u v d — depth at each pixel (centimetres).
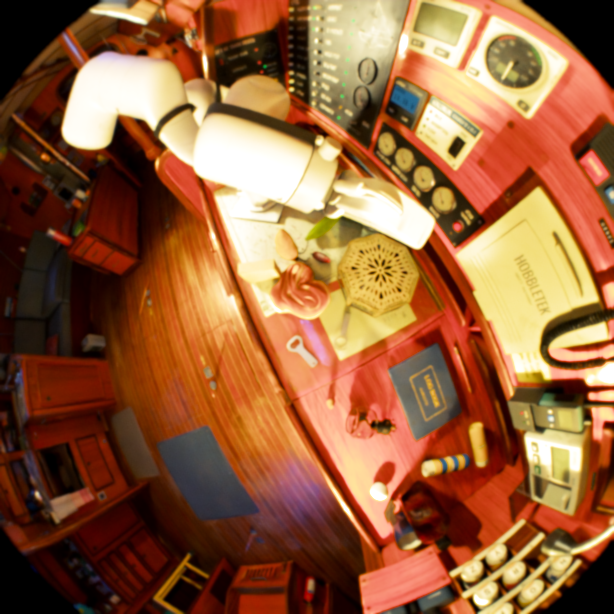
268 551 100.6
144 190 184.8
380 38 13.6
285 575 80.2
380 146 32.6
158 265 156.3
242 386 130.8
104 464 102.2
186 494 114.8
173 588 57.9
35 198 74.4
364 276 44.6
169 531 105.2
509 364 26.8
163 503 112.9
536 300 17.0
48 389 68.6
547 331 16.3
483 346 45.4
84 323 141.6
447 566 19.0
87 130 9.4
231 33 20.0
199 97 21.9
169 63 8.6
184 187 64.8
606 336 7.5
